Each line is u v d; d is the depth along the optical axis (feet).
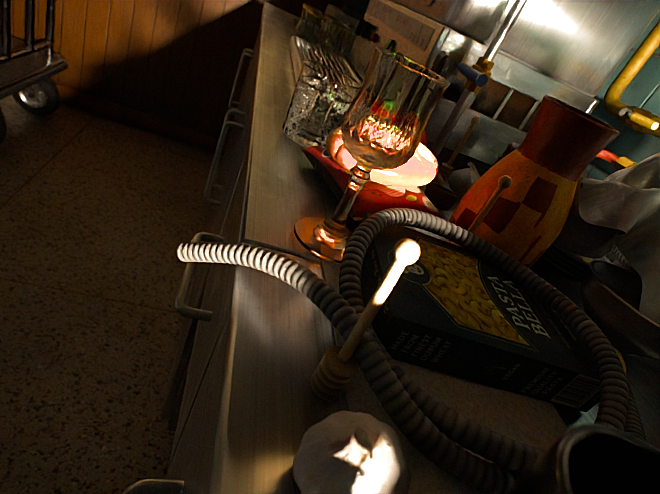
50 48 6.477
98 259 4.924
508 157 1.448
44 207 5.266
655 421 1.208
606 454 0.552
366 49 3.403
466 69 2.021
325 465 0.578
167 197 6.484
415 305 0.941
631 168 1.701
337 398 0.813
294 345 0.888
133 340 4.242
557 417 1.030
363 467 0.571
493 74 2.330
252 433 0.695
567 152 1.313
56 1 6.757
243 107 4.002
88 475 3.183
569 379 1.018
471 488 0.767
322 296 0.846
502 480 0.744
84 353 3.933
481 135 2.527
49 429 3.326
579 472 0.570
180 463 1.254
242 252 0.987
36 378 3.593
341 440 0.598
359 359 0.776
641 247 1.497
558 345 1.074
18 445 3.167
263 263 0.951
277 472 0.660
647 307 1.426
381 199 1.411
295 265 0.914
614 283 1.663
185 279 1.654
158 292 4.876
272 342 0.871
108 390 3.744
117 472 3.270
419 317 0.909
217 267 1.914
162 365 4.144
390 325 0.885
